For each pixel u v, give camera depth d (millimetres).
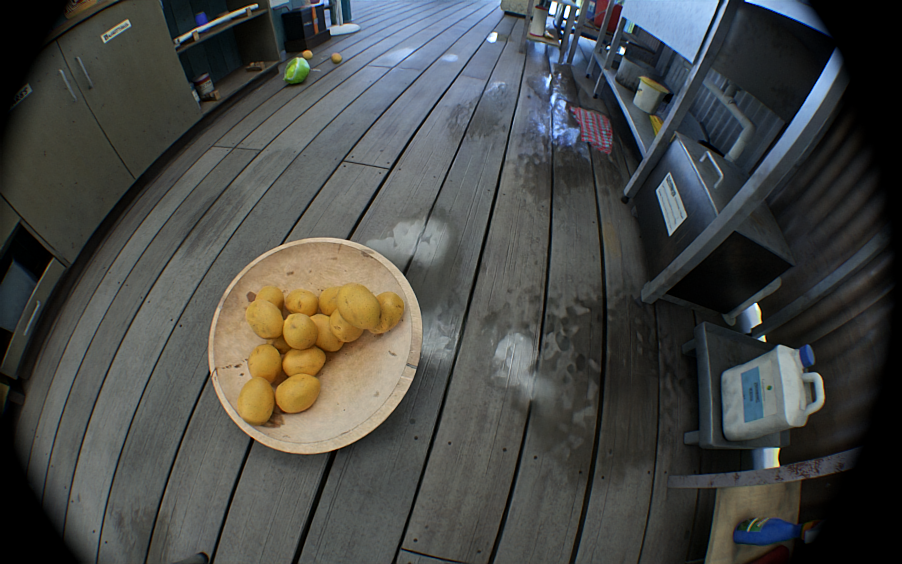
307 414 503
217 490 438
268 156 1023
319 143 1065
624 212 949
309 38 1751
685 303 734
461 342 673
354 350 610
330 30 2076
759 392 387
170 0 742
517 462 544
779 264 453
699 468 489
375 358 580
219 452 486
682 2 490
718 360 569
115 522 302
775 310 609
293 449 433
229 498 436
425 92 1340
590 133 1216
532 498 489
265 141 1084
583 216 917
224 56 1319
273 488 467
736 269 536
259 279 626
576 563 401
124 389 509
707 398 491
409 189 932
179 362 581
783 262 442
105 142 630
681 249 602
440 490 499
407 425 568
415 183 949
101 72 479
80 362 508
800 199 519
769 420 332
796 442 369
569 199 957
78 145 511
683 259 556
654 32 705
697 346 586
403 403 592
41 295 462
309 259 672
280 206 874
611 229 896
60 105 369
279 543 402
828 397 307
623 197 971
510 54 1846
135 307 643
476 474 518
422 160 1018
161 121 867
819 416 318
